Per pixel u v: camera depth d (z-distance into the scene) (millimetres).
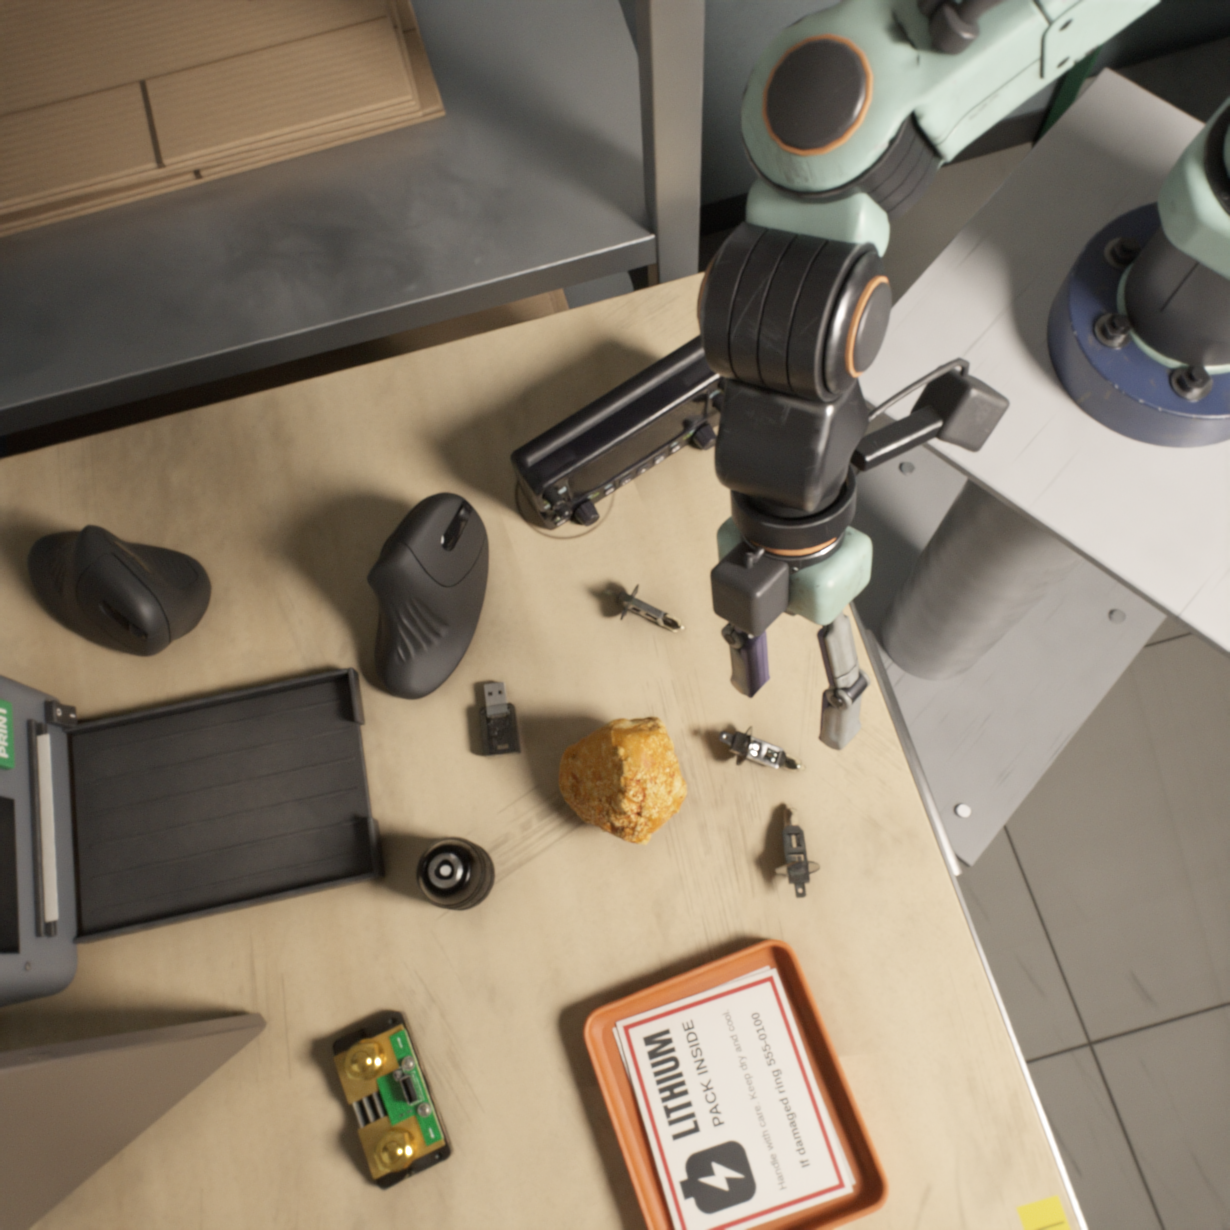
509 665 659
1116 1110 1371
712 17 1365
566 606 668
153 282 748
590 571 674
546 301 1136
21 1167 477
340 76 757
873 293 328
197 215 762
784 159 319
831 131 309
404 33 787
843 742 487
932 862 614
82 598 637
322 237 753
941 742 1495
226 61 765
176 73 764
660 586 669
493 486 694
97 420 1120
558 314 727
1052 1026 1400
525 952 610
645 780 576
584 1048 595
